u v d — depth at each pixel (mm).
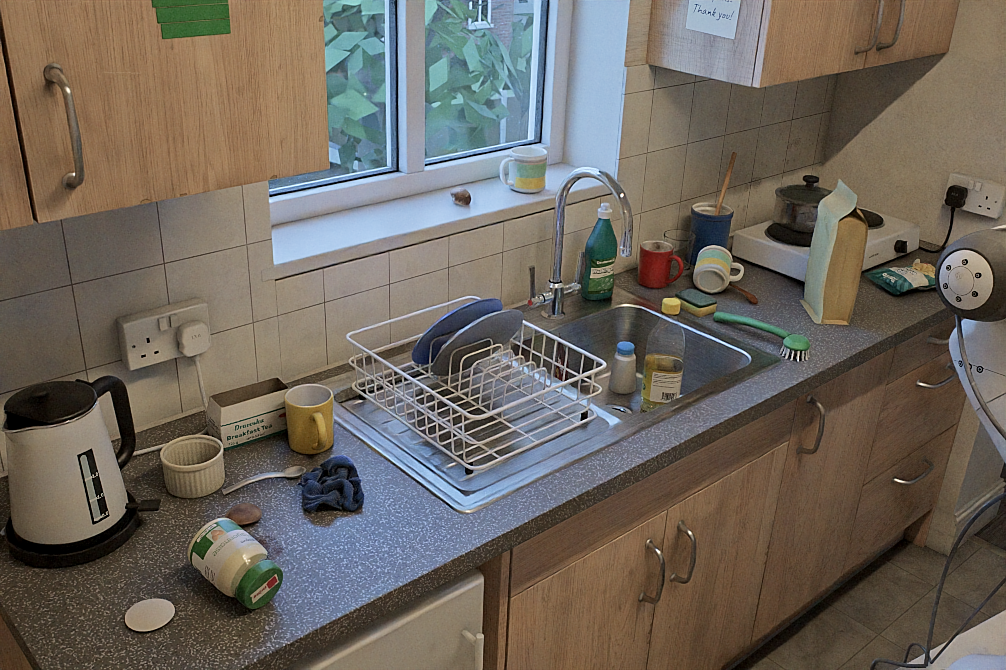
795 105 2704
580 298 2284
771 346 2099
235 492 1557
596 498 1621
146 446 1665
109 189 1219
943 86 2583
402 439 1722
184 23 1206
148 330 1618
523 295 2245
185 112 1248
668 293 2336
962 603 2757
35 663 1235
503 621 1644
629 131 2286
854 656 2557
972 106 2541
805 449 2143
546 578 1682
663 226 2502
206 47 1236
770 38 2011
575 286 2196
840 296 2191
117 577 1367
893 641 2611
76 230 1516
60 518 1363
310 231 1936
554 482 1613
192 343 1654
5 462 1572
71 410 1338
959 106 2566
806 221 2348
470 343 1841
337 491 1544
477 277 2127
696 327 2165
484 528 1497
